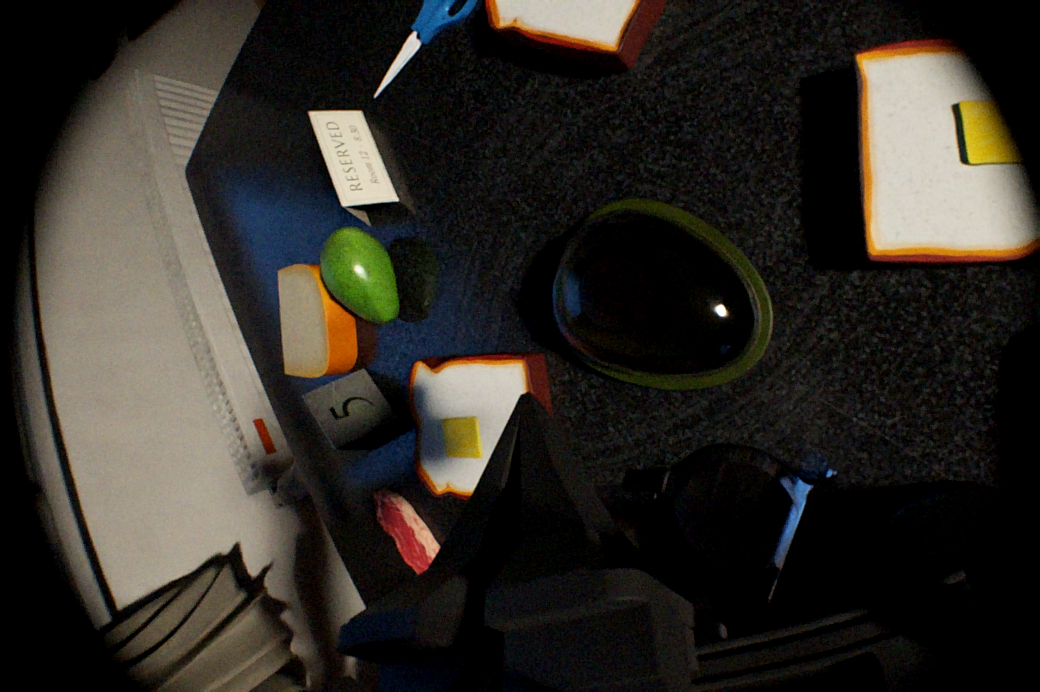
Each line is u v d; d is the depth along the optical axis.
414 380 0.369
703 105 0.262
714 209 0.265
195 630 0.479
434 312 0.384
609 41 0.263
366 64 0.403
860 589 0.238
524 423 0.137
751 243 0.256
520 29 0.292
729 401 0.270
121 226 0.774
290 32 0.464
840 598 0.244
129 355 0.673
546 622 0.077
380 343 0.421
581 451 0.324
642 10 0.253
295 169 0.470
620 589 0.069
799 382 0.249
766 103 0.244
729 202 0.260
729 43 0.250
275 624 0.554
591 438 0.319
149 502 0.586
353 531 0.469
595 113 0.297
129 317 0.704
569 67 0.303
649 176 0.283
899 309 0.221
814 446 0.248
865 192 0.205
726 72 0.253
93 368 0.619
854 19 0.214
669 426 0.290
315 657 0.628
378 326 0.420
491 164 0.342
